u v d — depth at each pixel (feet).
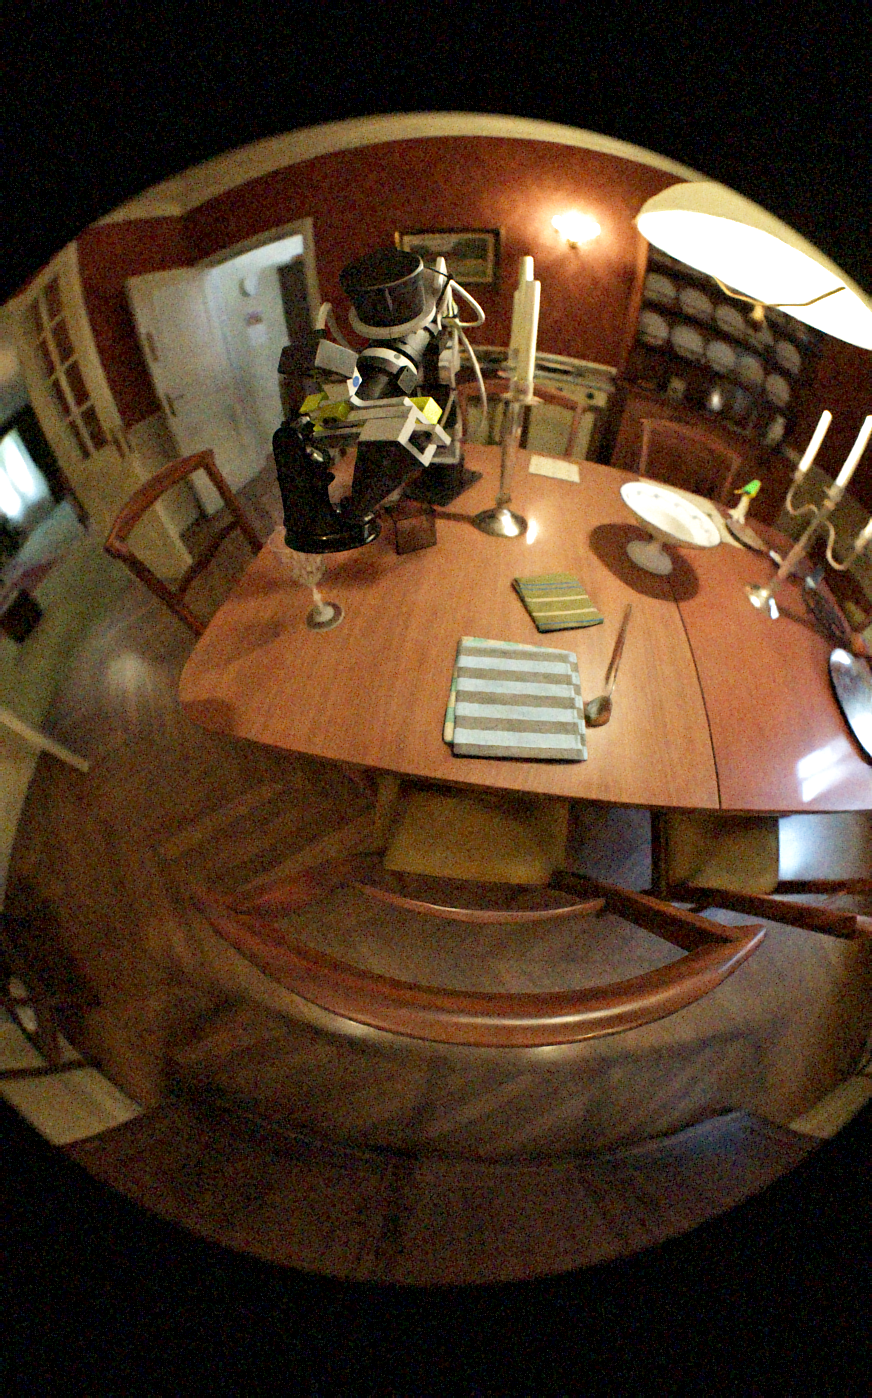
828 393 2.201
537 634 1.656
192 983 2.472
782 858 2.980
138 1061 1.625
